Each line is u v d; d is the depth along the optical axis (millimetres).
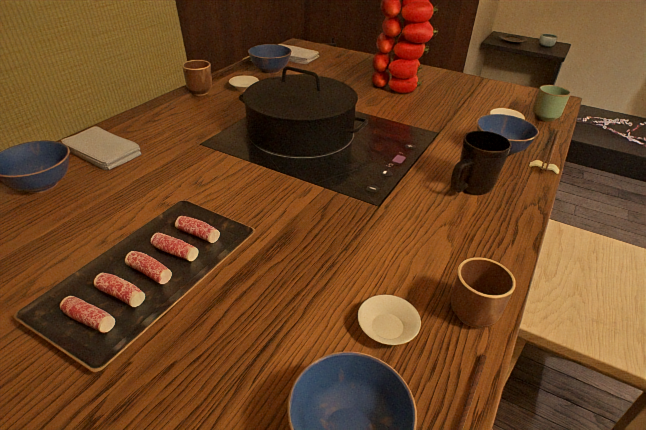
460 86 1261
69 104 1505
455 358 544
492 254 698
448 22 2286
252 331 567
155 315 570
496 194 832
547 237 1227
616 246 1206
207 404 488
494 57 2775
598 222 1940
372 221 755
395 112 1108
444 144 983
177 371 518
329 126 891
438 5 2267
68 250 675
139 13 1640
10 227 713
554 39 2428
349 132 905
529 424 1206
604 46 2463
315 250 693
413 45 1118
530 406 1247
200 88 1132
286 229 731
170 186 819
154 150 921
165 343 548
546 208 802
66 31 1431
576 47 2531
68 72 1472
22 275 631
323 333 568
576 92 2649
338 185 839
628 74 2475
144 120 1029
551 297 1050
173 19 1778
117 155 862
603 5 2372
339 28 2601
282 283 635
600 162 2269
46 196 782
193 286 603
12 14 1286
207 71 1120
